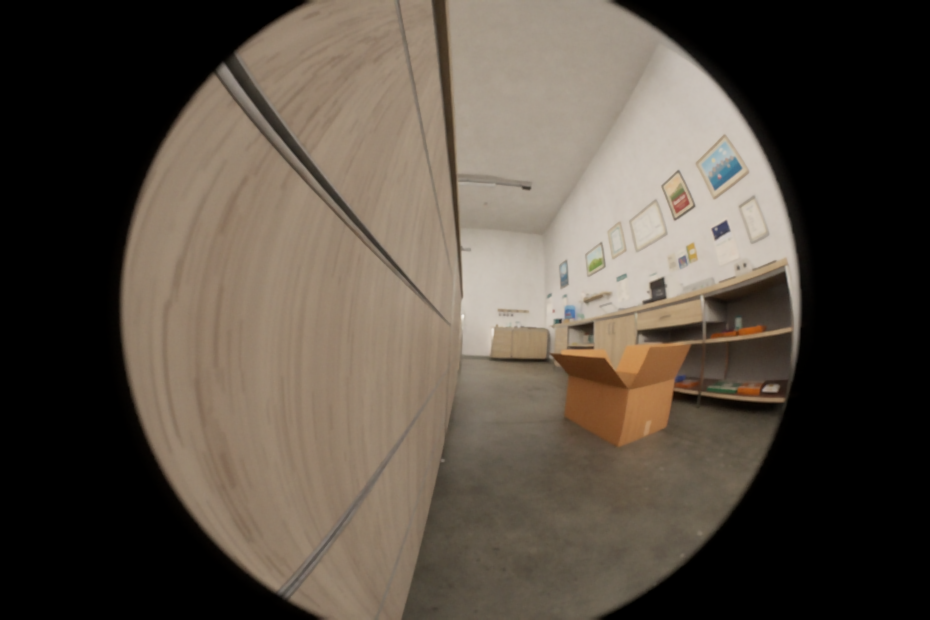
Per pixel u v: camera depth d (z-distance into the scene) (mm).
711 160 682
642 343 1659
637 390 773
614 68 1098
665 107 943
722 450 244
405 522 169
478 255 6982
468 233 7111
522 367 4532
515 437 1027
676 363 746
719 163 583
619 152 2375
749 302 589
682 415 799
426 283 297
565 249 5181
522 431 1108
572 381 1303
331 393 81
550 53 1293
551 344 5914
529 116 2663
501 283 6825
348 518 68
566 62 1369
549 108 2385
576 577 129
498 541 313
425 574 192
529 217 6095
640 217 2258
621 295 2880
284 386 52
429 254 303
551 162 3724
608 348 2280
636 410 758
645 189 2020
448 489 564
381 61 63
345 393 93
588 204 3807
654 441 651
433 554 263
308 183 55
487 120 2900
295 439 52
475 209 5983
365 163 92
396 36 58
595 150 3029
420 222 232
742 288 560
